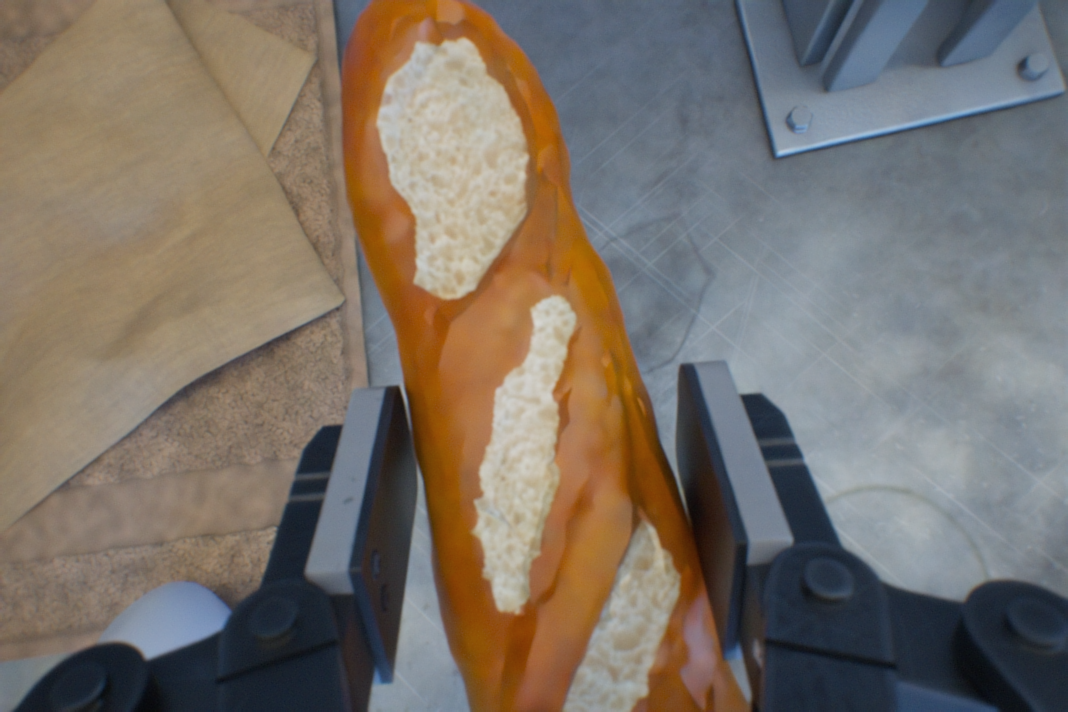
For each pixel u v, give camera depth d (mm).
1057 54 392
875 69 373
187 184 388
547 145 121
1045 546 349
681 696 109
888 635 79
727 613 99
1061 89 382
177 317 360
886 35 346
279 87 402
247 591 357
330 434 118
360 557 93
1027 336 366
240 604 88
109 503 368
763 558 93
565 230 121
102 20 391
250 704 79
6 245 372
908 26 343
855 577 85
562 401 115
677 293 378
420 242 120
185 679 87
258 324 360
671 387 370
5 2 420
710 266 380
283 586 90
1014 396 362
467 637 113
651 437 119
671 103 397
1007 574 347
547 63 405
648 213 387
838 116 385
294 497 108
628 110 398
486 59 126
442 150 123
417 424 120
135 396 362
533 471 114
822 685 76
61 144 373
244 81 404
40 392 365
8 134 373
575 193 391
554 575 110
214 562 360
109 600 359
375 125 121
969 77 385
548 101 127
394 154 122
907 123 383
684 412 120
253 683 80
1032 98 383
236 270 366
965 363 365
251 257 367
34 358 369
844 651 78
